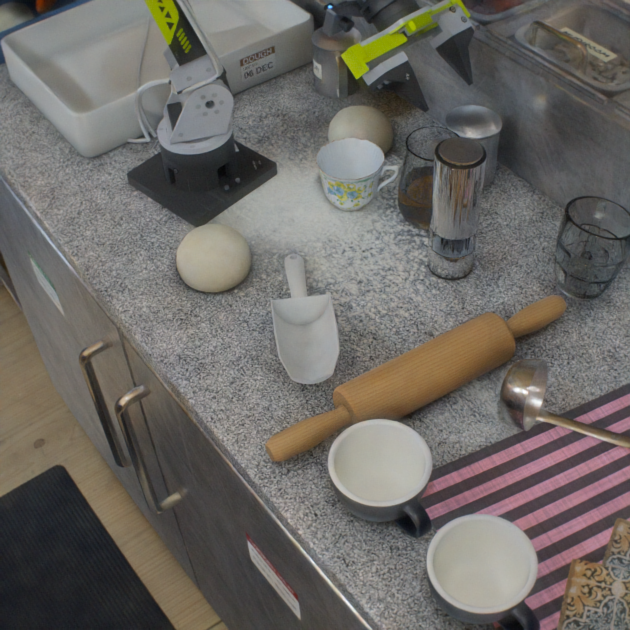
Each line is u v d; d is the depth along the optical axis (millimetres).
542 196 1126
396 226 1097
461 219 961
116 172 1192
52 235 1121
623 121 966
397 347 969
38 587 1747
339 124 1160
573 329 976
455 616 721
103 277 1059
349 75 1261
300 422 860
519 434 884
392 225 1098
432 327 986
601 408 900
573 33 1070
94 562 1785
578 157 1046
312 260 1062
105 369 1258
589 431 875
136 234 1107
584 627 736
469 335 903
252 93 1303
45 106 1255
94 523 1847
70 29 1385
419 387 875
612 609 747
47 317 1501
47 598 1731
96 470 1940
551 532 809
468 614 704
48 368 1845
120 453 1265
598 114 983
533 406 899
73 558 1792
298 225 1104
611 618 740
